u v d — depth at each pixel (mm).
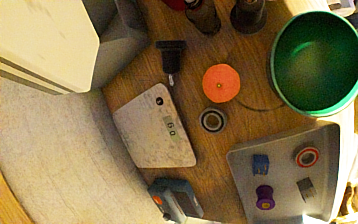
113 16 254
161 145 290
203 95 223
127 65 291
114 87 344
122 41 189
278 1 113
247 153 211
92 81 282
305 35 99
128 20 192
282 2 111
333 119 121
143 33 222
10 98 170
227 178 255
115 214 316
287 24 81
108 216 297
